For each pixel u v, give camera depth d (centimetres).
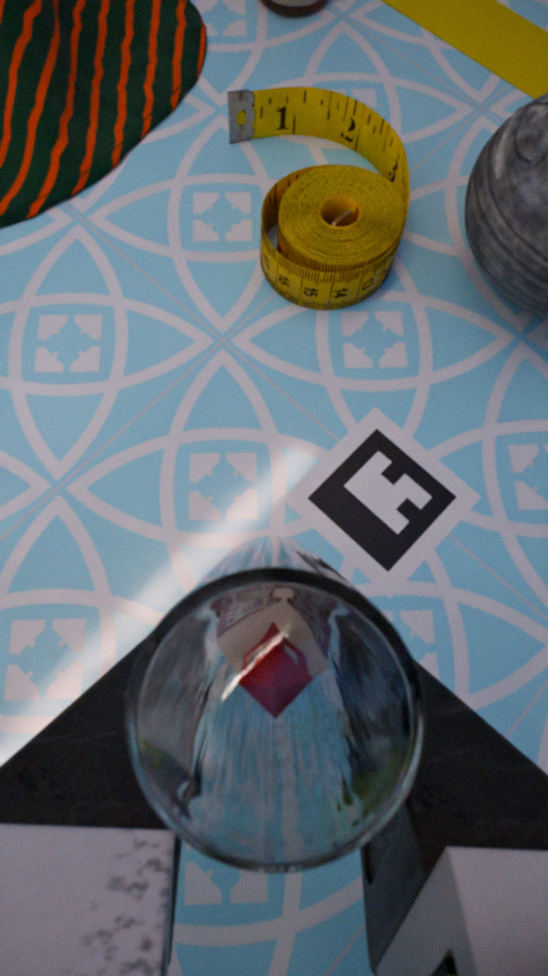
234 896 15.8
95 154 22.9
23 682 17.4
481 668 17.7
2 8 21.6
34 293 21.3
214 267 21.8
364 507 19.1
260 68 24.8
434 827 8.3
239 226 22.4
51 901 6.2
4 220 22.1
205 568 18.5
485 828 8.3
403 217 20.1
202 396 20.2
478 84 24.8
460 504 19.2
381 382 20.5
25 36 21.8
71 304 21.2
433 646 17.9
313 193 20.4
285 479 19.4
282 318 21.2
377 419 20.1
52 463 19.4
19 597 18.1
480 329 21.2
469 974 6.4
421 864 7.9
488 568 18.6
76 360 20.6
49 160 22.2
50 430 19.8
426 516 19.1
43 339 20.8
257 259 22.0
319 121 23.1
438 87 24.7
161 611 18.0
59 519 18.8
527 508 19.2
